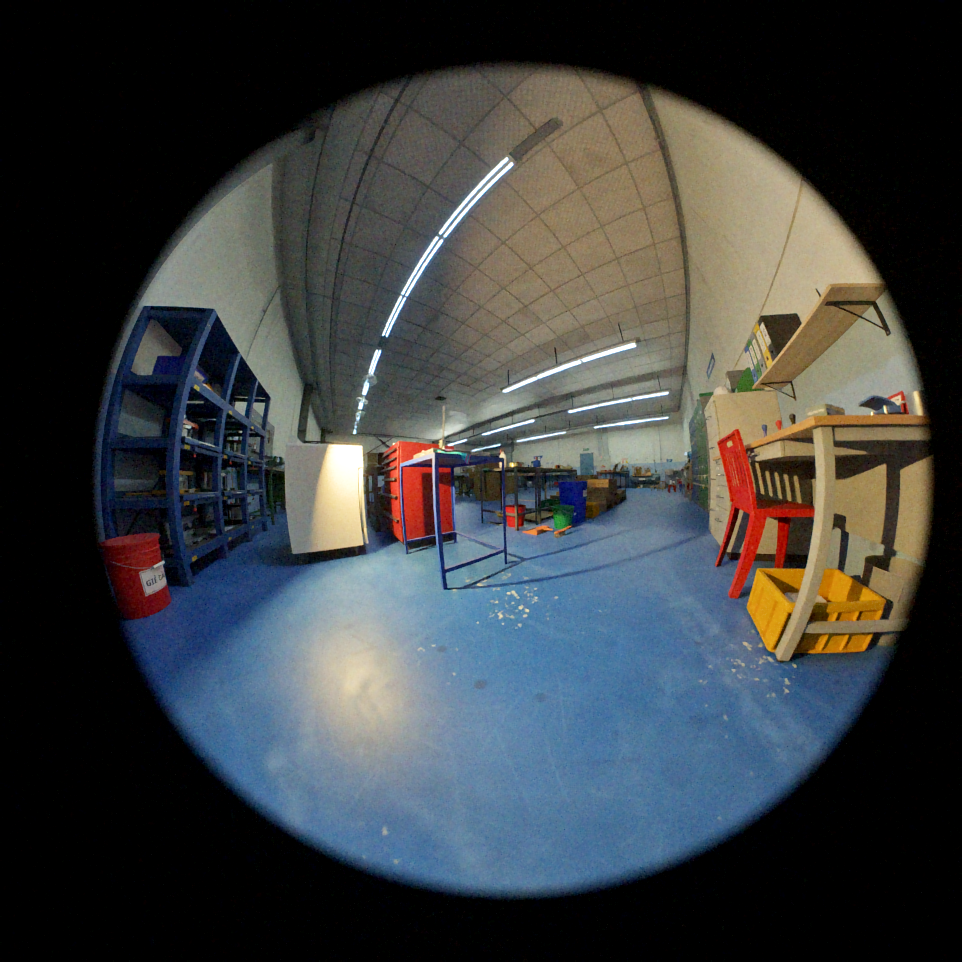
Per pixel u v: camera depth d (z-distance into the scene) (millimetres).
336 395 5177
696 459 2865
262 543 1028
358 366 3977
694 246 919
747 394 919
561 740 215
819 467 167
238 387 912
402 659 440
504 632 626
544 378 5793
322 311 1940
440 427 11098
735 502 729
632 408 7983
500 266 1978
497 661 481
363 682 312
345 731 156
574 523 2421
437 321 3071
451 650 517
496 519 2855
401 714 253
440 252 1615
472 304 2749
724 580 657
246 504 985
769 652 198
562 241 1517
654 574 926
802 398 461
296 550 867
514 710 306
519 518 2344
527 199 960
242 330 775
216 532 541
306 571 835
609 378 5499
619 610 685
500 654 513
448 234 1363
